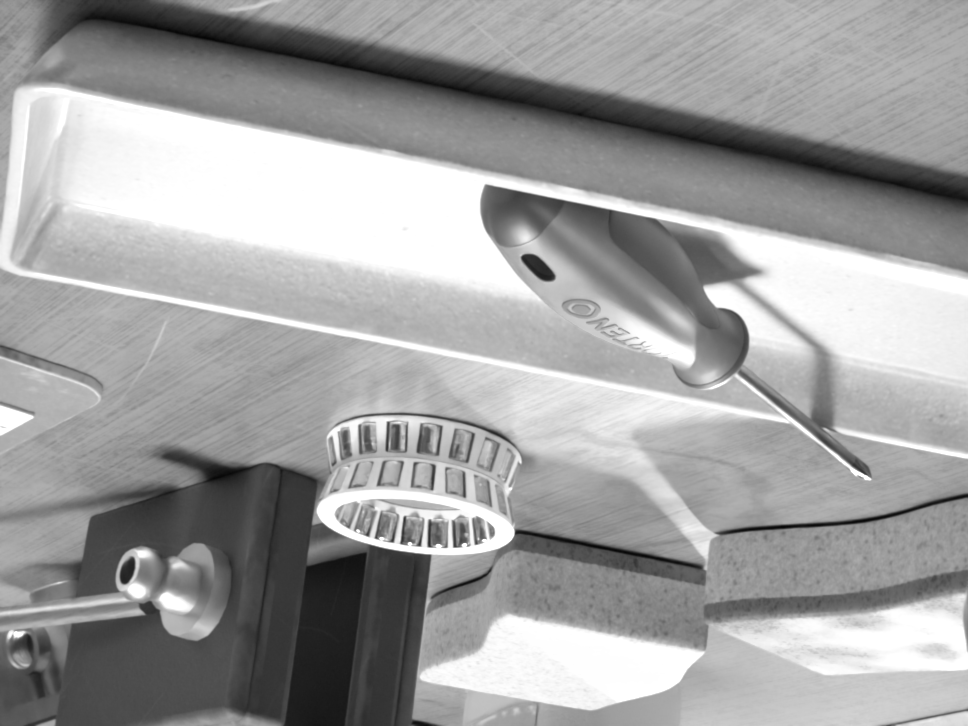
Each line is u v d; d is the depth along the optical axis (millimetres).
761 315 487
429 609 744
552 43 396
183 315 536
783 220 415
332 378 565
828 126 414
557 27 391
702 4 378
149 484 666
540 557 665
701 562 679
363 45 404
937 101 400
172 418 608
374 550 656
